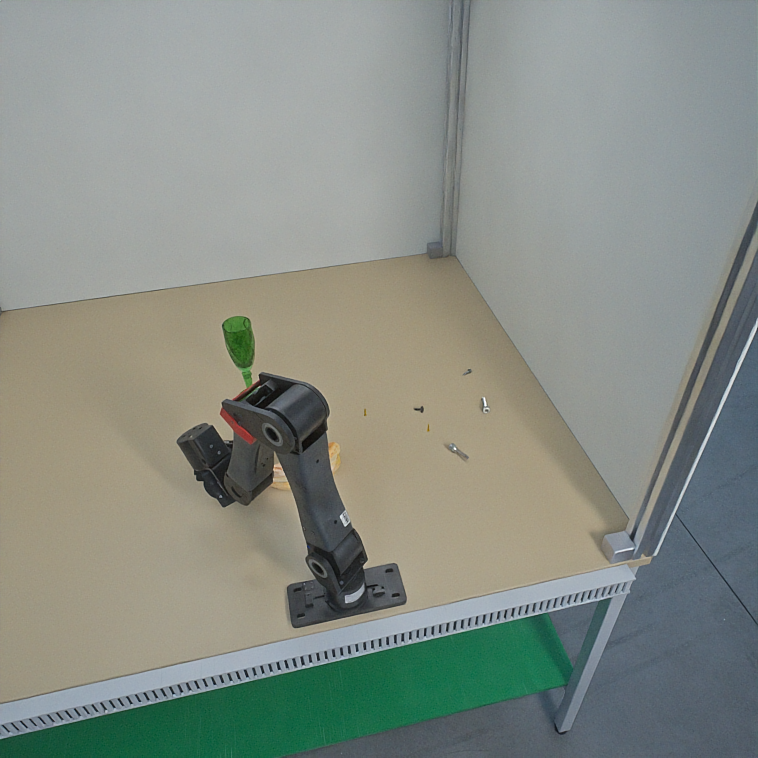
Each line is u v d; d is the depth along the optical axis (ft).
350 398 4.634
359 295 5.719
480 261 5.540
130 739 4.554
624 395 3.557
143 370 4.963
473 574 3.474
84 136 4.936
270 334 5.289
